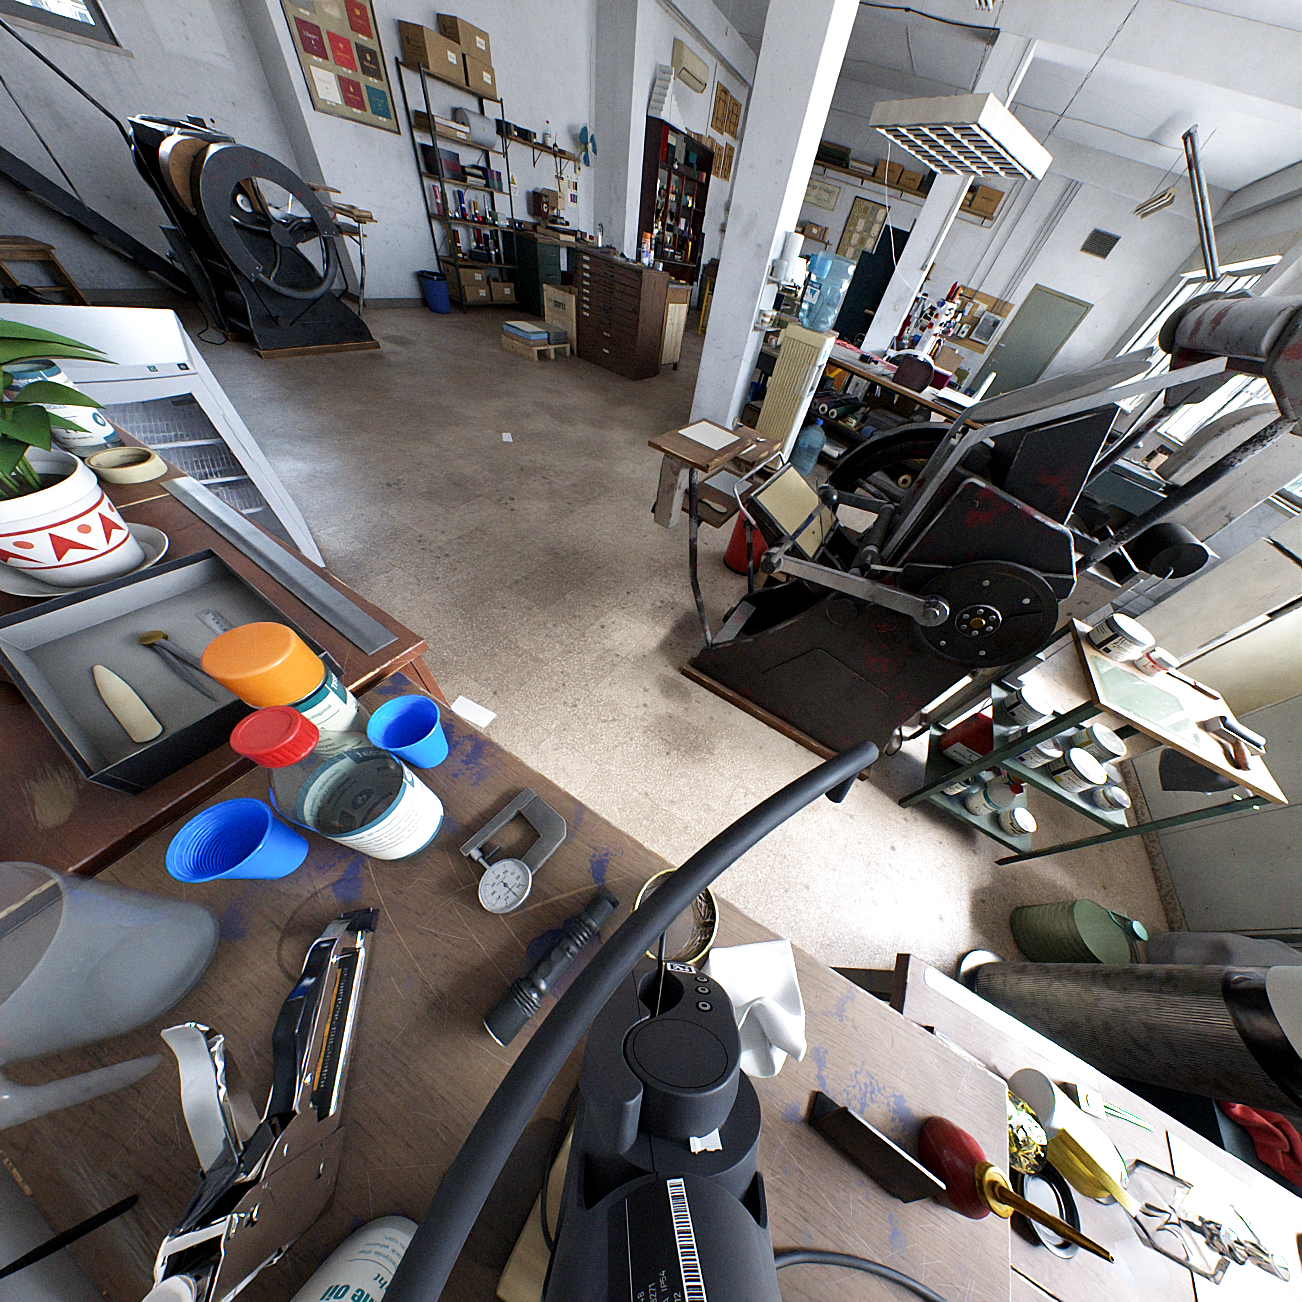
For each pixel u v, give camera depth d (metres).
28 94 2.282
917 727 1.938
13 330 0.383
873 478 3.674
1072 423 0.727
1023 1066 0.577
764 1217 0.103
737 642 1.526
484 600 1.819
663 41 4.933
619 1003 0.160
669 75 5.015
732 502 1.358
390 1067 0.299
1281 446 1.243
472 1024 0.327
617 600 2.021
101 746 0.383
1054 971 1.031
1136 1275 0.456
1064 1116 0.482
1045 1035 0.986
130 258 2.885
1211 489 1.389
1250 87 2.923
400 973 0.336
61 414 0.581
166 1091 0.264
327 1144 0.254
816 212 7.229
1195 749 0.916
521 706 1.523
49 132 2.398
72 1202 0.227
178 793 0.377
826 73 1.828
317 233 2.784
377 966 0.335
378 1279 0.207
